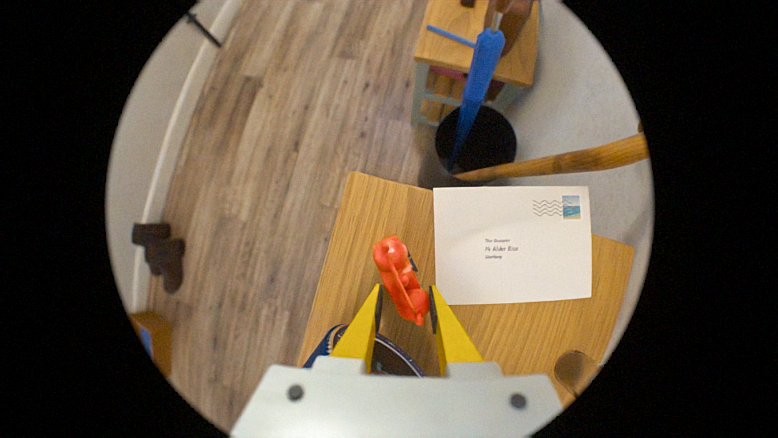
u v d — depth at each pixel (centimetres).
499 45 33.5
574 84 40.3
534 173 29.5
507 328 21.9
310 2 116.0
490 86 73.4
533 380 7.5
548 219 22.2
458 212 23.0
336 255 23.8
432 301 15.2
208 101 116.0
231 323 105.7
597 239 21.8
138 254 103.2
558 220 22.2
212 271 108.4
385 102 107.9
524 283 22.0
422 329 22.6
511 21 44.4
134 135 88.8
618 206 25.8
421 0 110.9
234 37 118.3
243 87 114.8
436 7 59.6
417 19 110.1
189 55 103.9
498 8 27.9
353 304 23.3
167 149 108.1
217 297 107.2
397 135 106.2
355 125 108.1
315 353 16.2
